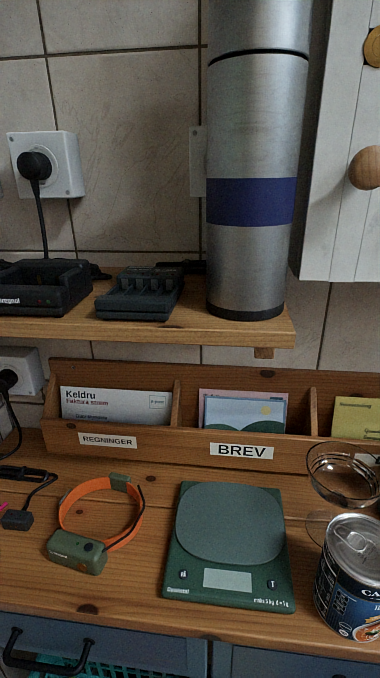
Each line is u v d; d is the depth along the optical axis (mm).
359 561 379
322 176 324
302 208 356
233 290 343
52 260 419
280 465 610
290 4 248
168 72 448
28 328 364
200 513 534
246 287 338
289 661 444
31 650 527
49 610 441
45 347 661
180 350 627
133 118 476
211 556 474
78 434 637
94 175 515
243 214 309
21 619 484
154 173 504
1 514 563
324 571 405
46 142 462
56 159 469
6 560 495
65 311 369
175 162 494
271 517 526
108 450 646
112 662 510
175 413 622
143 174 506
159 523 545
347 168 319
